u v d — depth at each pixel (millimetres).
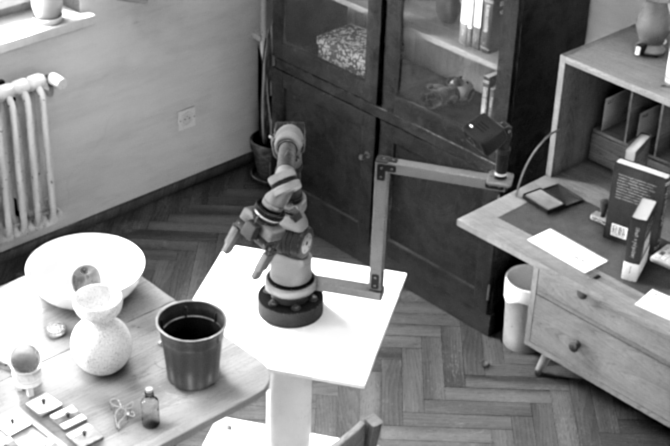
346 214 4918
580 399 4314
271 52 5144
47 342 3224
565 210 3859
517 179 4334
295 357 3323
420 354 4493
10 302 3359
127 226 5117
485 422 4200
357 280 3626
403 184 4632
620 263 3627
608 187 3987
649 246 3665
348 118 4714
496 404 4278
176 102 5180
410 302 4753
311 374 3267
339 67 4664
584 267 3602
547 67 4197
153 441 2933
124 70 4931
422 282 4742
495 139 3056
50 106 4757
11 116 4465
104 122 4965
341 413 4214
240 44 5294
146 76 5019
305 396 3595
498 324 4604
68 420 2966
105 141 5005
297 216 2992
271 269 3411
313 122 4877
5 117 4545
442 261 4621
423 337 4576
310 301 3453
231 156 5515
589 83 3969
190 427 2980
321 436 4096
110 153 5047
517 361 4478
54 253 3459
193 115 5259
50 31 4569
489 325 4565
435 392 4321
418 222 4643
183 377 3066
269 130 5327
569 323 4176
